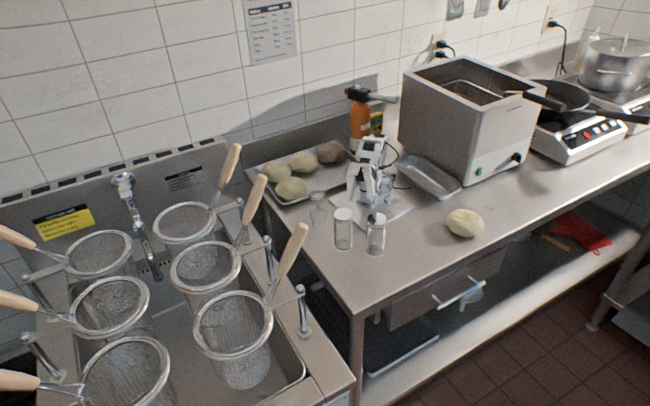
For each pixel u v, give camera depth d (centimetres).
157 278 108.2
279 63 131.5
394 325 109.9
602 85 156.8
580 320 190.8
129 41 107.6
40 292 99.8
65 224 113.8
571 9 188.5
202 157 123.6
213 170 127.8
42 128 108.3
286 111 142.0
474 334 162.7
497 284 181.2
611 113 131.4
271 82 133.5
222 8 114.6
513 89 130.6
